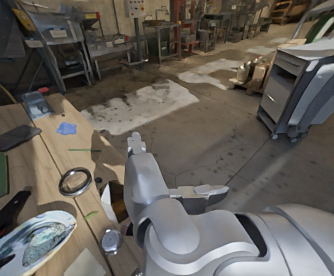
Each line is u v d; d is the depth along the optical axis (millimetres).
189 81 3375
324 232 168
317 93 1564
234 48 5250
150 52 4168
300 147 1910
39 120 883
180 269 125
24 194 543
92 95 2993
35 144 741
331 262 154
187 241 138
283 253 151
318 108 1643
